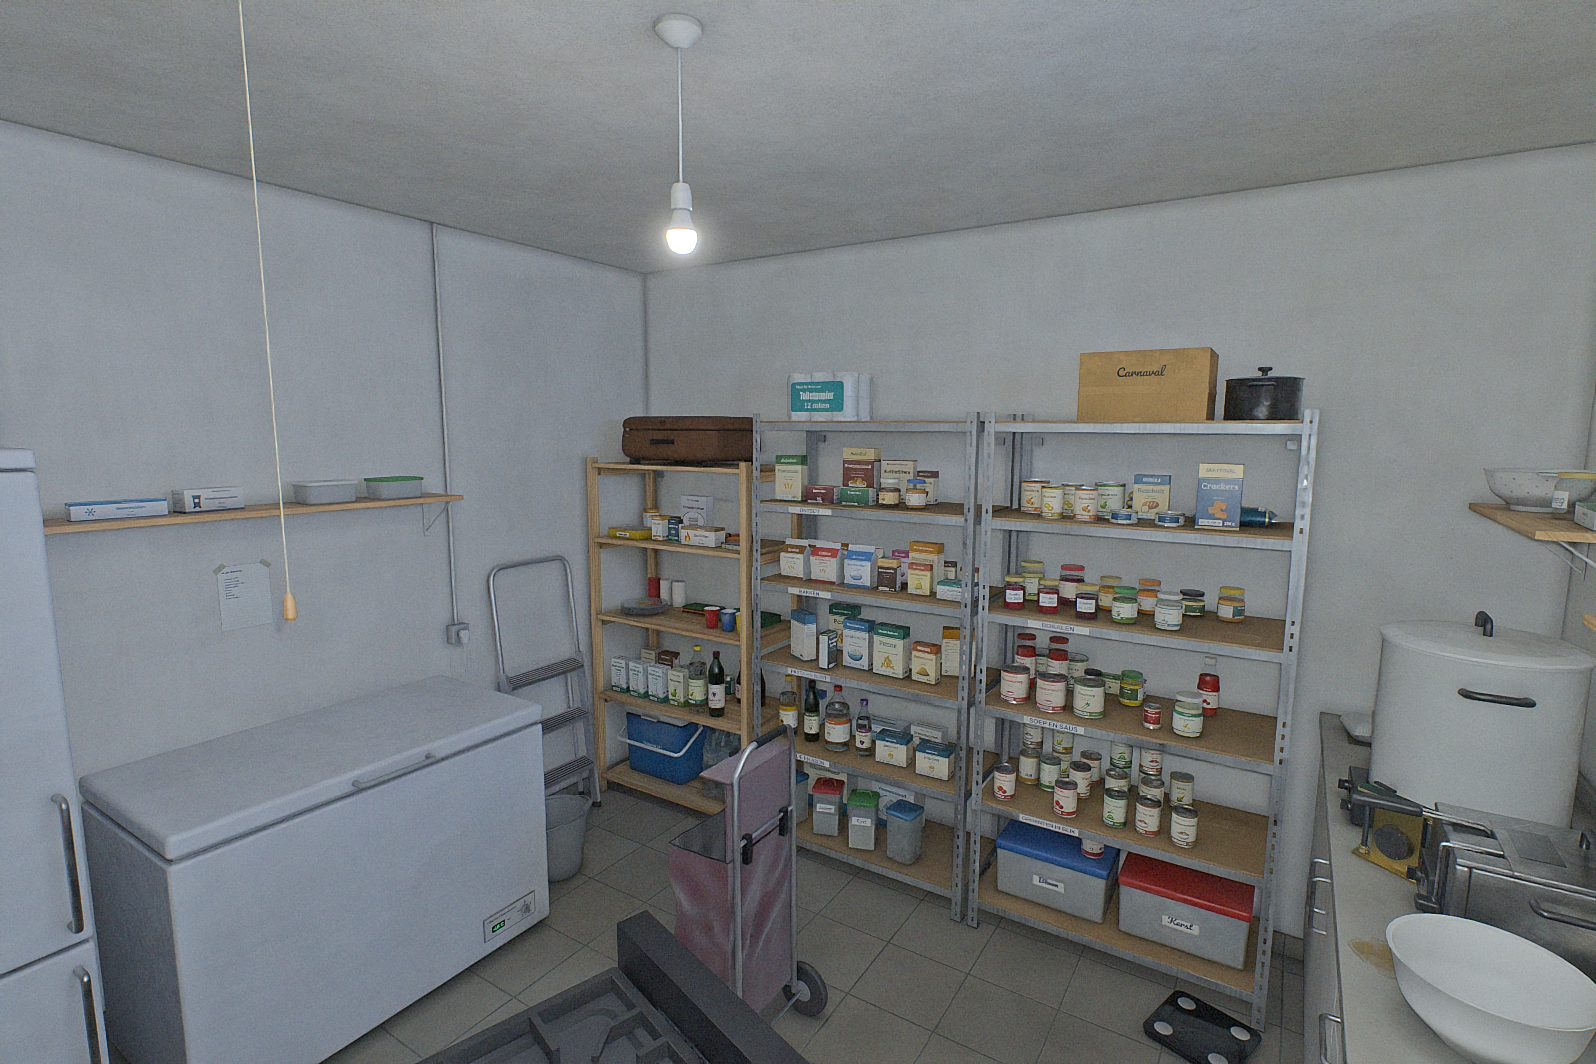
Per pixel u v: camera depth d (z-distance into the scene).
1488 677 1.604
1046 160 2.268
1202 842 2.511
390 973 2.349
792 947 2.381
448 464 3.115
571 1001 1.213
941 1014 2.431
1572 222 2.141
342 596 2.821
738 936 2.120
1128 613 2.511
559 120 1.991
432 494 2.979
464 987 2.538
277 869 2.057
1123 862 2.986
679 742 3.725
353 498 2.798
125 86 1.804
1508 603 2.299
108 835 2.068
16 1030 1.663
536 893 2.801
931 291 3.158
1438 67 1.676
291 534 2.662
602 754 3.886
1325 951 1.781
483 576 3.311
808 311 3.478
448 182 2.501
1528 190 2.182
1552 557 2.236
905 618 3.380
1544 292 2.186
